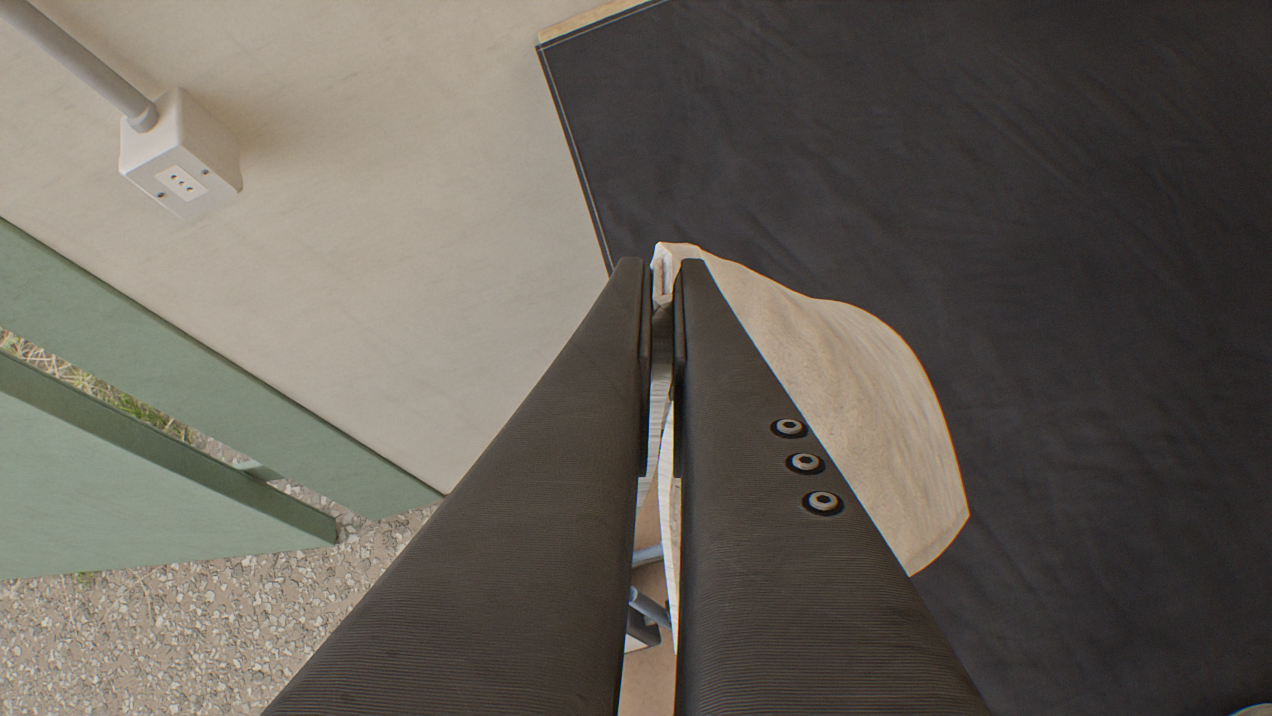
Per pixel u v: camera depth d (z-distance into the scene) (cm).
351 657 8.0
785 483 9.4
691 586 8.6
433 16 71.9
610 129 66.9
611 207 65.2
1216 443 41.9
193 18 69.1
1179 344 44.3
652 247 63.0
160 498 140.8
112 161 81.6
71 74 72.0
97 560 176.4
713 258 15.5
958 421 50.5
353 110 80.3
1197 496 41.9
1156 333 45.3
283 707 7.6
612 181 65.7
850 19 60.3
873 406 17.5
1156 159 47.1
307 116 80.2
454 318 111.2
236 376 115.3
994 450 49.0
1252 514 39.7
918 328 53.1
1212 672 38.9
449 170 88.6
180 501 141.8
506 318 112.5
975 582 47.7
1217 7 46.0
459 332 114.0
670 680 131.7
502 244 99.7
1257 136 43.3
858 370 17.6
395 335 112.9
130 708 173.1
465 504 9.7
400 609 8.4
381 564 158.5
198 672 168.6
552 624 8.0
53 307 98.2
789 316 16.2
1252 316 41.9
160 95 75.6
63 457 125.9
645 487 16.6
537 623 8.1
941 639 7.2
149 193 77.6
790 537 8.6
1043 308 49.4
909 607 7.6
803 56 61.3
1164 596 41.6
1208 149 45.2
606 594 8.5
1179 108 46.7
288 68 75.1
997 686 45.4
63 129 77.2
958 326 51.9
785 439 10.1
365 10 70.6
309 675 7.9
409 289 105.0
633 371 12.0
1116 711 41.4
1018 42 53.7
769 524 8.8
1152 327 45.5
